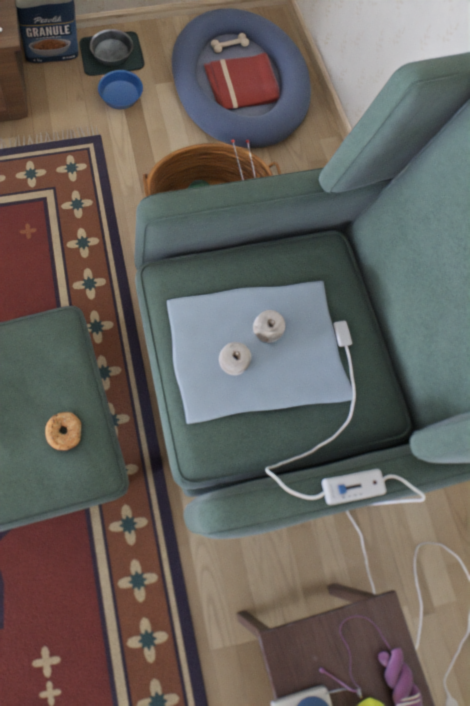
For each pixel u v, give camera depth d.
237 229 1.634
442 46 1.675
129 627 1.561
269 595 1.603
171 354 1.528
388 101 1.230
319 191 1.576
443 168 1.327
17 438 1.491
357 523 1.694
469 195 1.252
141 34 2.647
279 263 1.649
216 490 1.376
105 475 1.452
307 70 2.430
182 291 1.617
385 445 1.430
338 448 1.418
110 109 2.448
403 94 1.197
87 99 2.473
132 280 2.090
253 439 1.421
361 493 1.180
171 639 1.546
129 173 2.302
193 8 2.678
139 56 2.581
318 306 1.575
